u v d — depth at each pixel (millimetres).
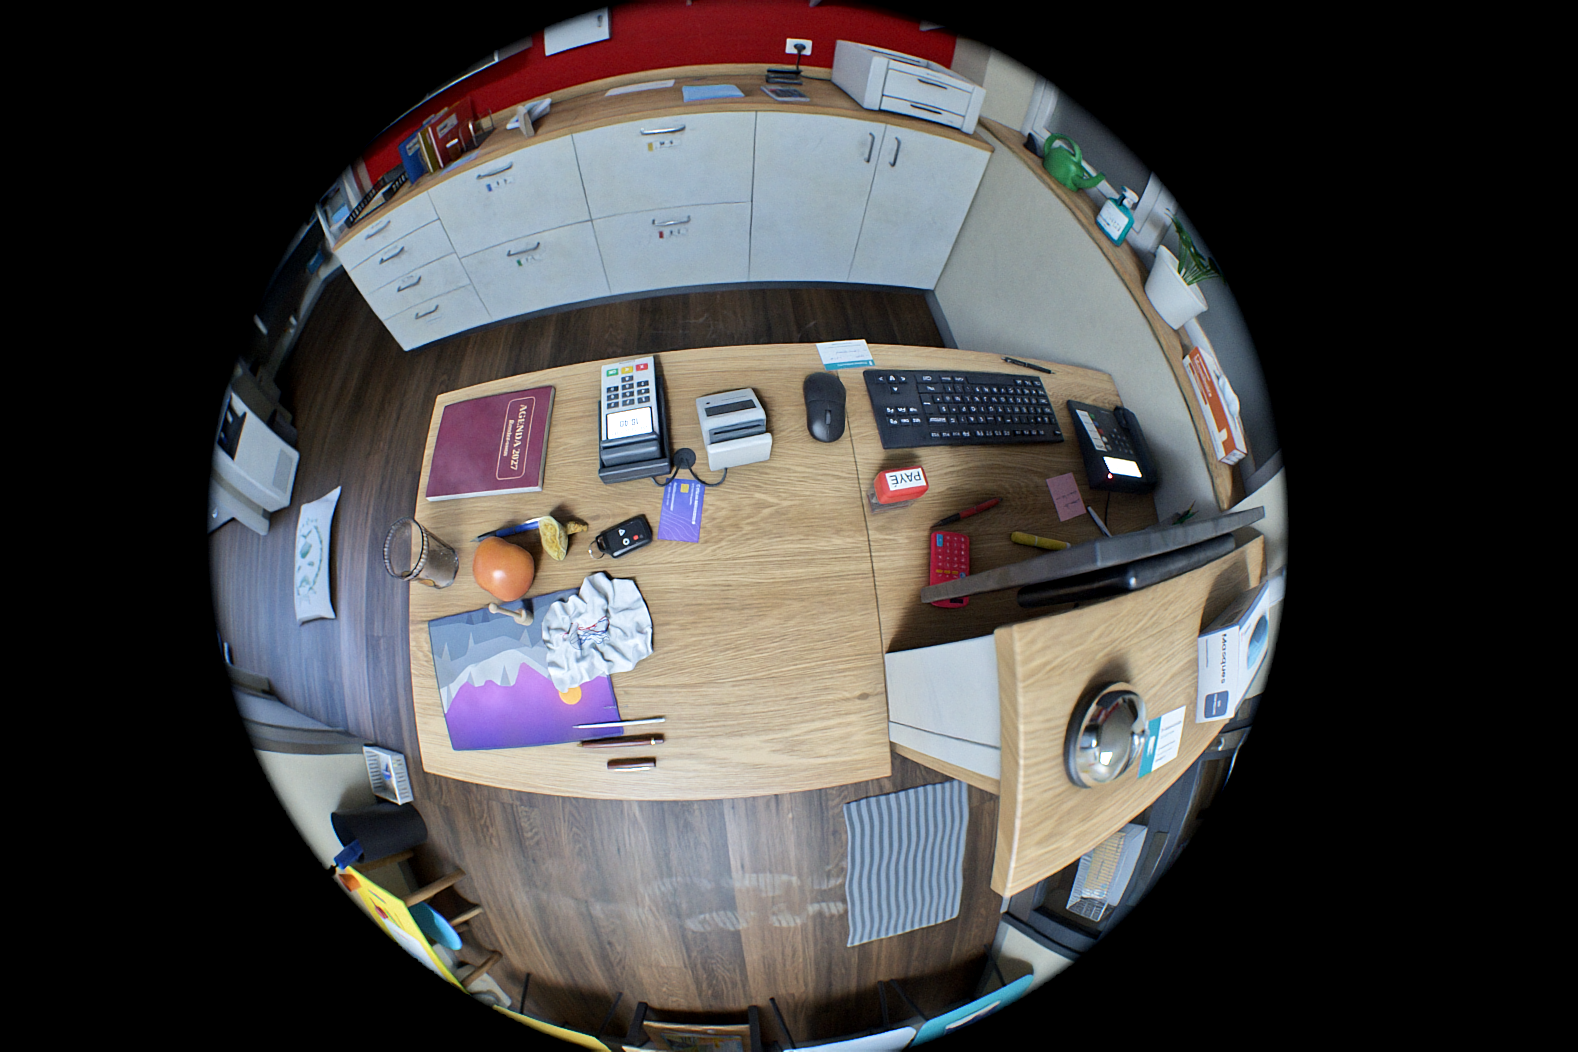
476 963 831
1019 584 322
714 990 936
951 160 948
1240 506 391
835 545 636
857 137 918
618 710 567
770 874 1115
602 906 1048
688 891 1088
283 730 683
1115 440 665
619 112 789
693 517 641
